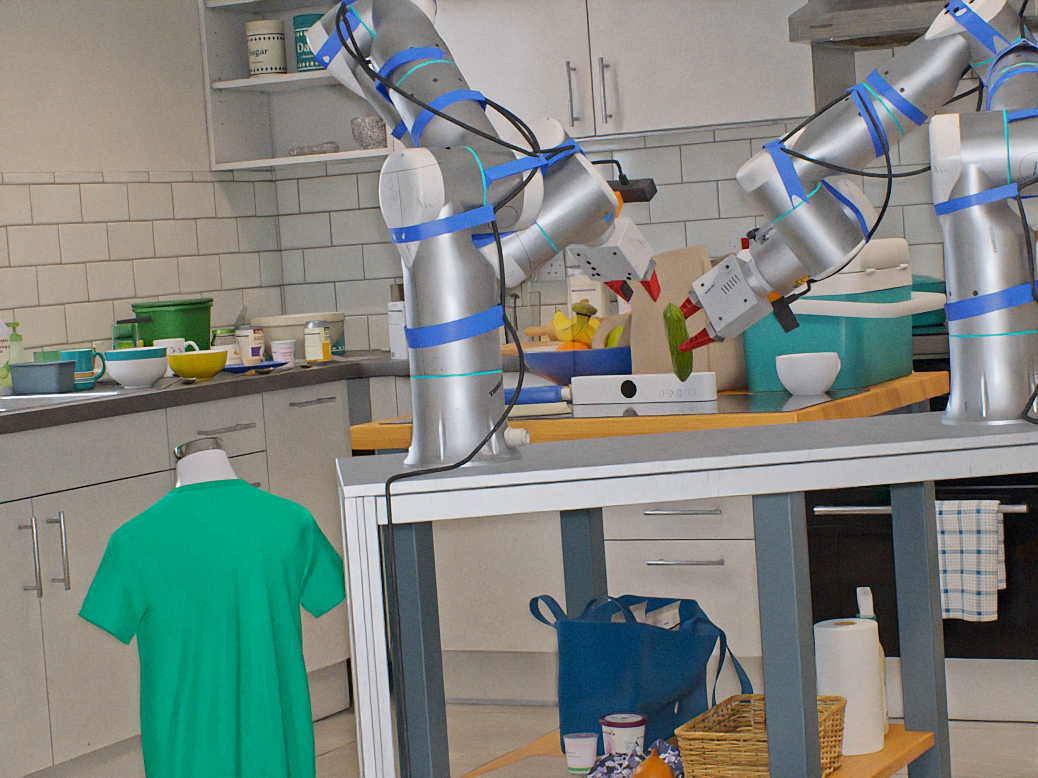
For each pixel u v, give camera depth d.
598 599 4.568
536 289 6.498
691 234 6.273
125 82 6.241
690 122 5.901
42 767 4.941
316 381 5.877
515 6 6.096
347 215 6.755
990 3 3.485
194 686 3.965
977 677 5.470
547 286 6.482
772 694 3.671
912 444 3.022
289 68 6.779
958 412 3.205
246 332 6.097
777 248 3.673
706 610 5.720
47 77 5.950
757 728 4.114
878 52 5.997
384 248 6.709
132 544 3.947
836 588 5.562
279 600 4.044
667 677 4.268
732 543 5.674
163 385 5.565
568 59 6.040
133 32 6.280
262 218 6.790
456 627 6.045
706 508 5.697
